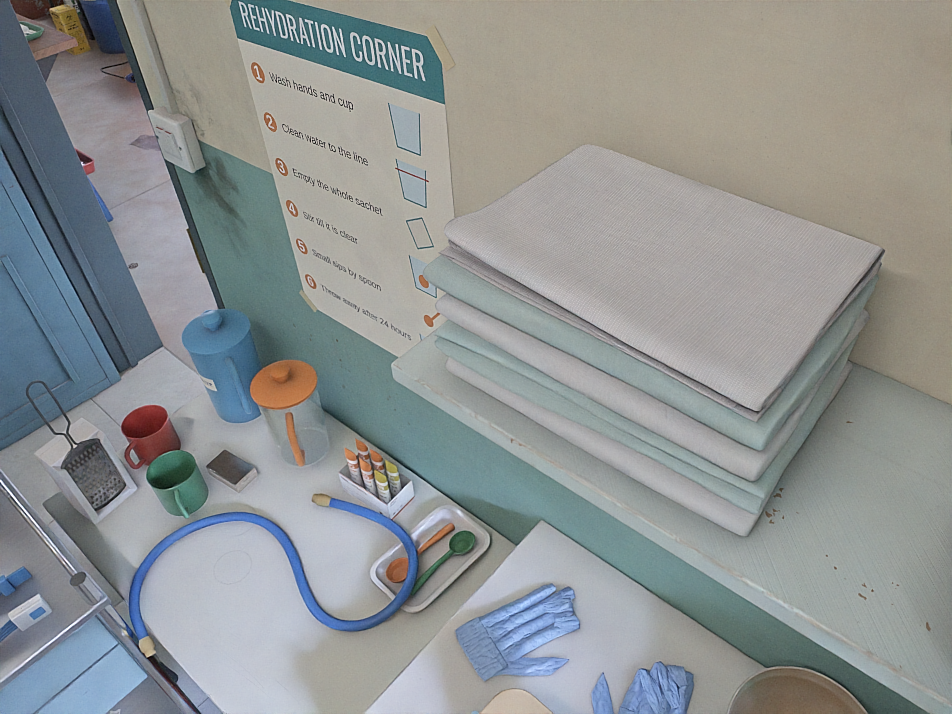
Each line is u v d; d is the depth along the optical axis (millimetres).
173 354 2660
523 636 948
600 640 949
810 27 469
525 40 626
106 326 2469
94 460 1205
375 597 1126
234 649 1073
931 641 416
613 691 901
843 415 544
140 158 3770
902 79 450
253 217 1170
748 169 556
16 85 1933
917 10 423
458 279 508
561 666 926
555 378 492
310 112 898
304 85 874
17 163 2023
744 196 571
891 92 458
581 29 583
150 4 1010
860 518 479
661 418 447
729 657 924
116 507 1267
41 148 2055
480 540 1184
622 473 514
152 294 2922
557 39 604
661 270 477
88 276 2327
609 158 571
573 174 561
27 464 2305
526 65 640
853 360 588
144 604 1131
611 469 517
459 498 1249
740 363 404
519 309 482
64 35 2205
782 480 504
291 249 1143
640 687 892
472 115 719
